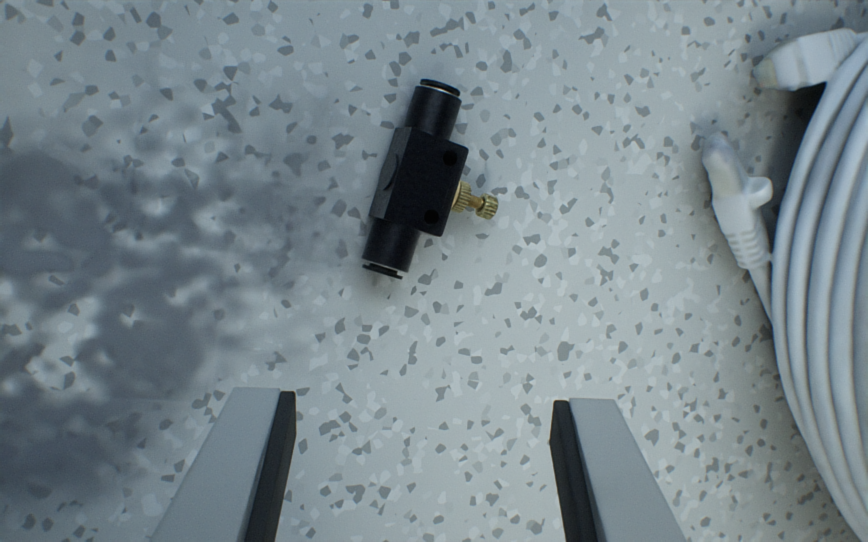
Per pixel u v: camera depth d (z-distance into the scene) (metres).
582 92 0.227
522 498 0.234
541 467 0.234
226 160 0.199
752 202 0.233
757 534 0.262
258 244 0.203
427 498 0.224
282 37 0.200
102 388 0.195
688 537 0.253
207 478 0.113
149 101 0.192
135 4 0.189
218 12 0.195
